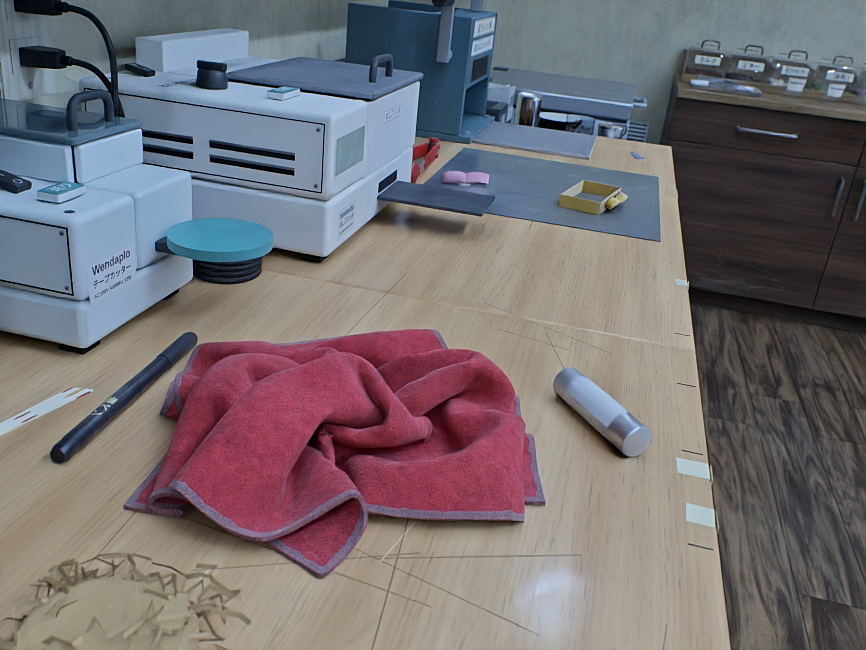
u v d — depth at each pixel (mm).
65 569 383
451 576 404
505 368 619
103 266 559
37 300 553
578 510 464
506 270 819
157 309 655
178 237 607
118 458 467
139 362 572
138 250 601
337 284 741
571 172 1244
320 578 394
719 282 3055
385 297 724
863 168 2784
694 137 2882
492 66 3192
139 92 754
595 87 2624
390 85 860
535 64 3400
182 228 626
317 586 389
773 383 2585
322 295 714
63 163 579
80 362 564
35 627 332
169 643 334
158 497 421
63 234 526
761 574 1730
